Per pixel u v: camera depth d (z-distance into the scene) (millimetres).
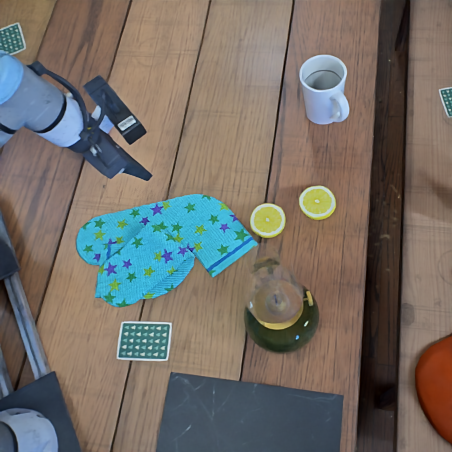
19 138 1105
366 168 971
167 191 1009
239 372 855
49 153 1079
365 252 907
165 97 1098
